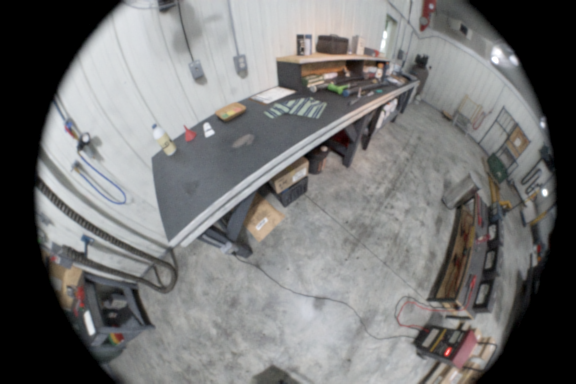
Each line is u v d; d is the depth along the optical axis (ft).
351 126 3.832
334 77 4.127
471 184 3.372
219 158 2.111
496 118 4.515
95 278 1.352
